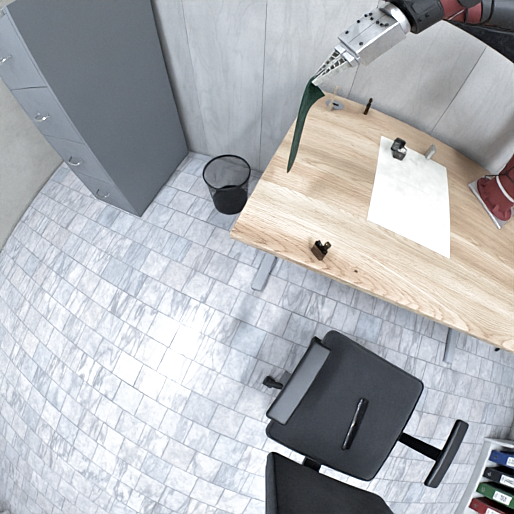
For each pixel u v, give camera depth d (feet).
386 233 1.982
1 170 3.578
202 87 3.555
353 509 1.137
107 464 2.808
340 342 2.465
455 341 3.719
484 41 1.236
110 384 3.422
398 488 2.740
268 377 3.525
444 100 2.136
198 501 2.696
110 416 3.193
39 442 2.726
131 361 3.615
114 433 3.076
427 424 3.229
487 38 1.186
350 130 2.498
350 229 1.981
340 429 2.073
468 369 3.599
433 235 1.999
